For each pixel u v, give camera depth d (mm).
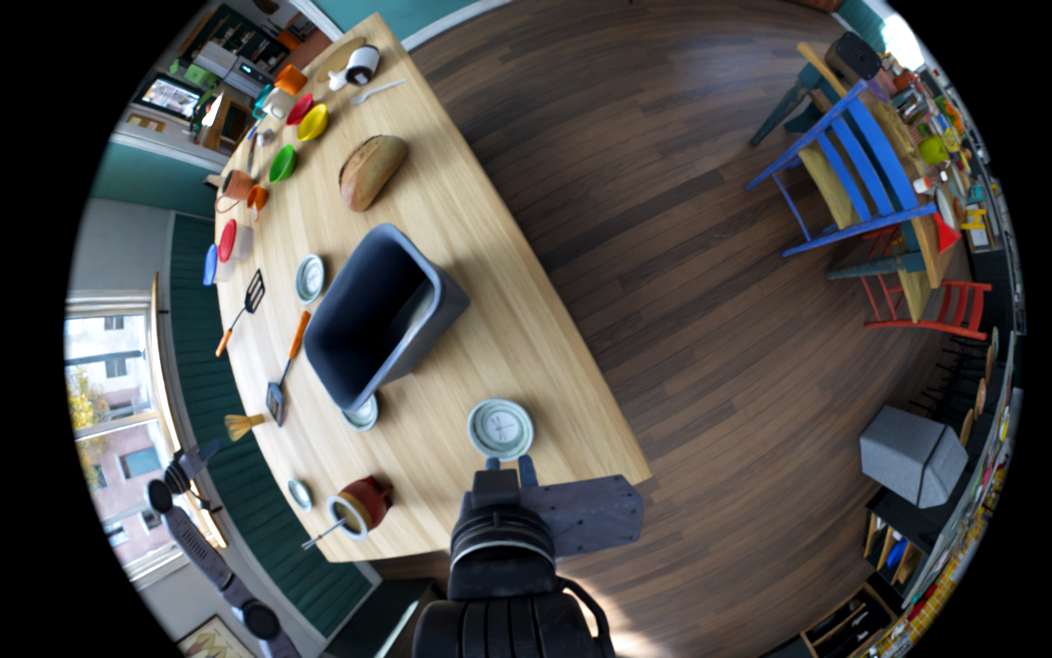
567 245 1228
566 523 168
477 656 59
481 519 151
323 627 822
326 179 434
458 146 395
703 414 1191
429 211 406
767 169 888
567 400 396
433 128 399
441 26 1184
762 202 1087
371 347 400
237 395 1248
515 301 397
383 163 356
